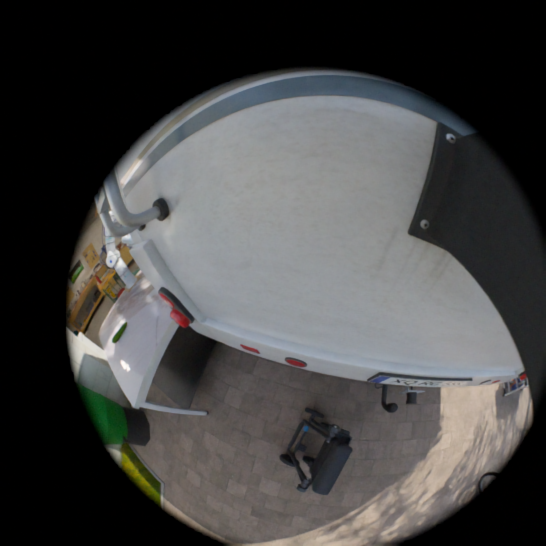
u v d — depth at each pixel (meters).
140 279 0.783
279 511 0.414
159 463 0.385
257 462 0.692
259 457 0.721
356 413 0.962
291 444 0.747
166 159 0.065
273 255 0.209
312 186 0.120
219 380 1.056
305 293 0.262
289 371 1.158
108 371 0.431
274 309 0.329
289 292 0.270
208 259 0.240
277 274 0.239
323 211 0.142
